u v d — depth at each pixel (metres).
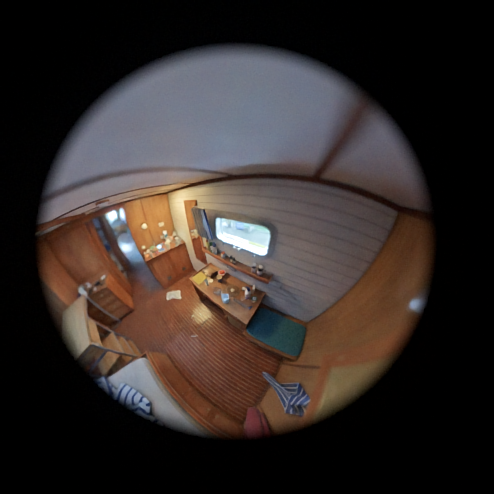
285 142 0.155
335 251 0.474
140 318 1.025
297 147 0.163
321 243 0.526
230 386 0.427
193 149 0.202
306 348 0.511
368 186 0.173
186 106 0.051
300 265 0.685
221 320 1.326
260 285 1.076
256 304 0.949
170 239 1.981
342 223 0.393
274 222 0.690
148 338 0.782
